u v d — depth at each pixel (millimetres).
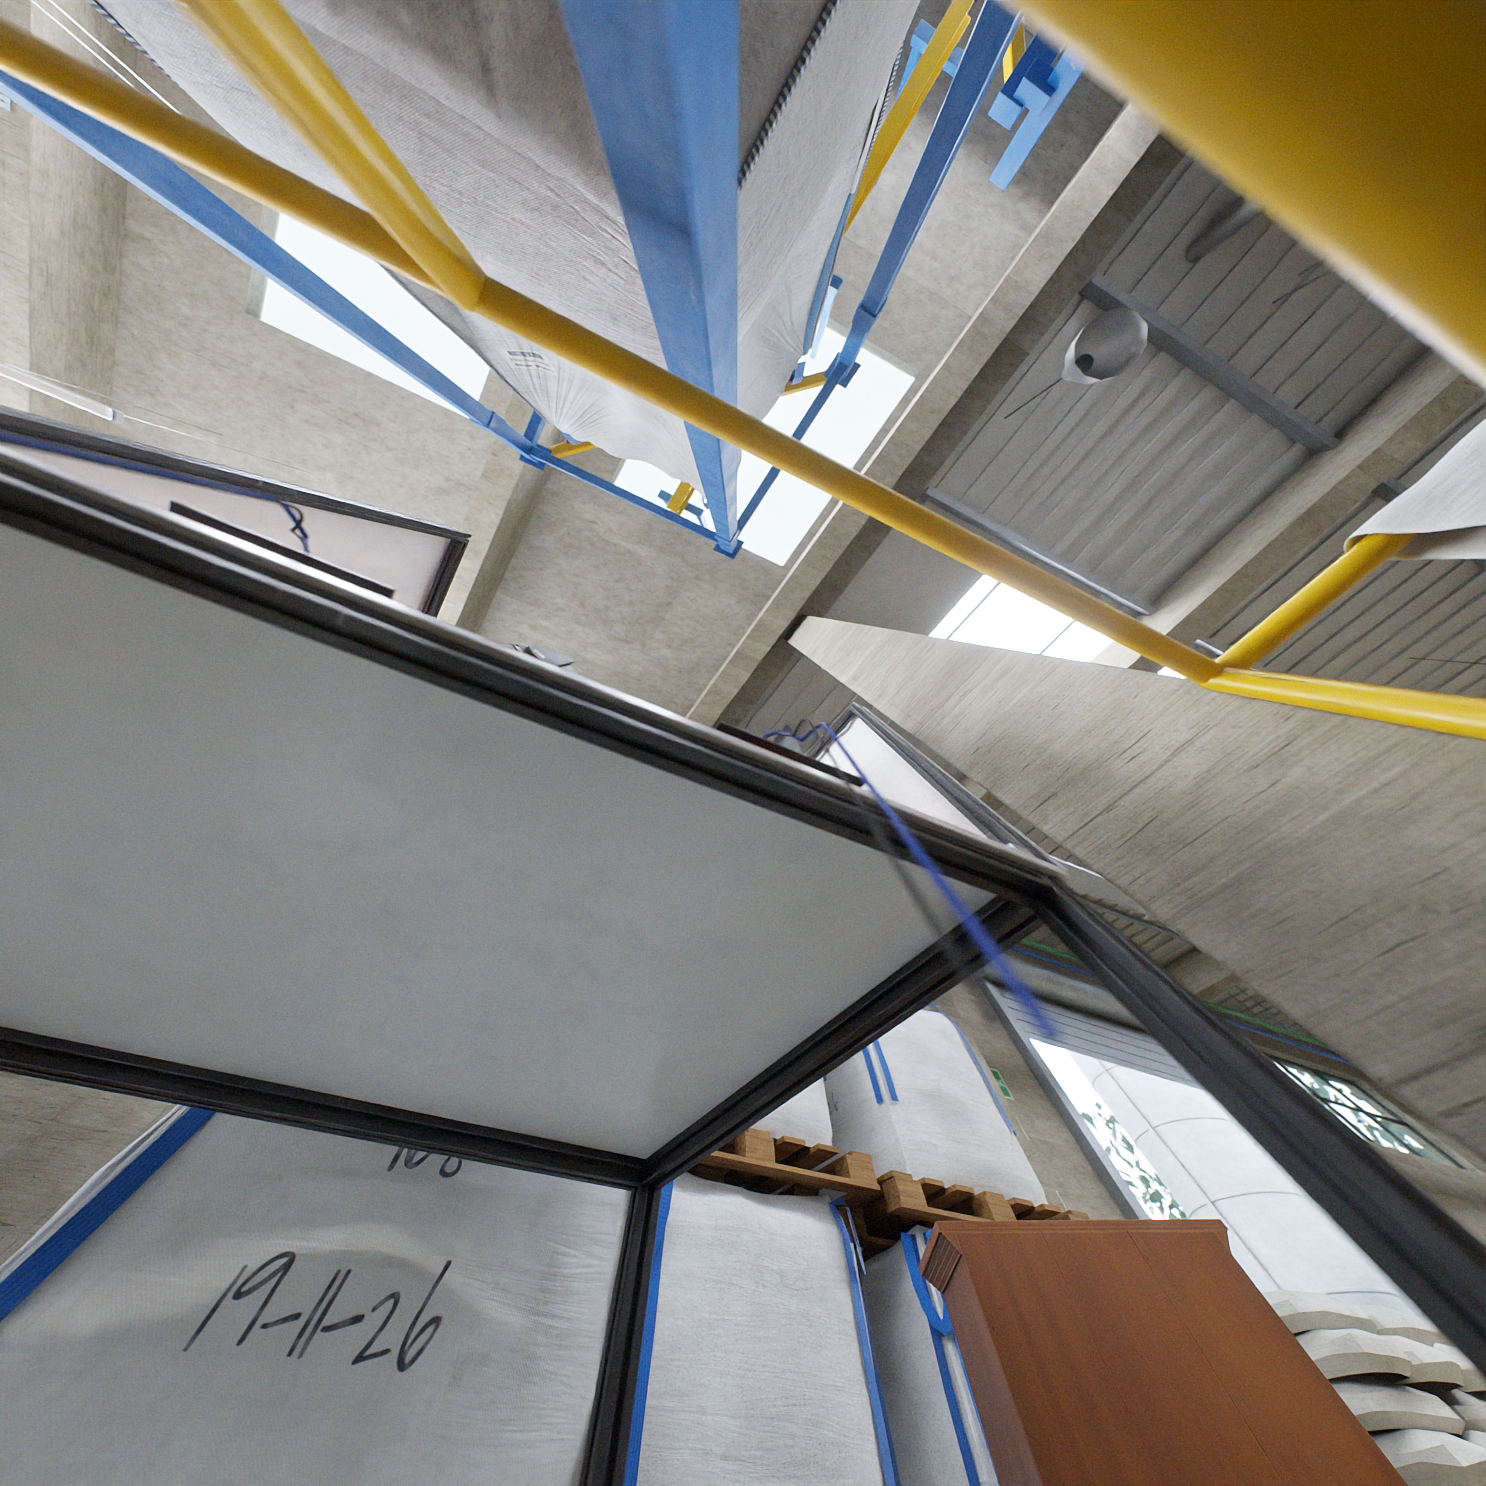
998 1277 1242
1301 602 636
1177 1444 992
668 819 515
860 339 2175
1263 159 130
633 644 5418
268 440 4500
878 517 592
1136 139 3244
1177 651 657
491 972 632
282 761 481
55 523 351
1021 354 4198
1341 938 454
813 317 1971
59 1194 1815
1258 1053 334
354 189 357
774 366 2044
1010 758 998
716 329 576
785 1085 688
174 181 945
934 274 3953
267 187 449
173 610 411
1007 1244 1305
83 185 3539
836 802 460
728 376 730
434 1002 662
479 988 648
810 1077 680
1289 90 118
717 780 445
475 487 4682
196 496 675
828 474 558
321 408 4383
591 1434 595
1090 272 3946
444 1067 737
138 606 409
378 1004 664
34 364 3843
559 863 544
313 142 320
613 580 5092
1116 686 869
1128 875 655
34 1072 675
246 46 265
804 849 534
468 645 425
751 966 627
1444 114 115
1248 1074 312
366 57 647
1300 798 544
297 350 4187
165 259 3912
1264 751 603
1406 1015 398
